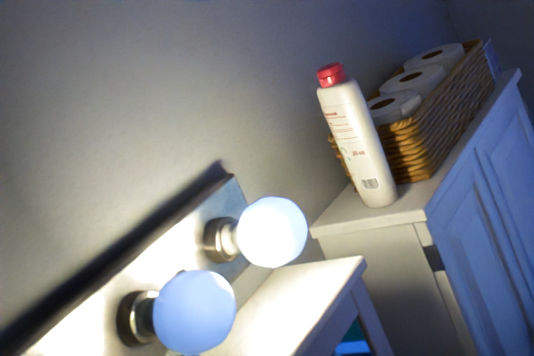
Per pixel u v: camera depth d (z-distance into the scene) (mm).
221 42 1107
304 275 1008
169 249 874
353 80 1109
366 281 1151
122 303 798
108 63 921
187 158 987
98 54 912
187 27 1055
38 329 727
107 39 930
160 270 855
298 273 1020
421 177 1163
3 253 746
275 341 870
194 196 961
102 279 795
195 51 1055
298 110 1219
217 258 920
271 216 875
